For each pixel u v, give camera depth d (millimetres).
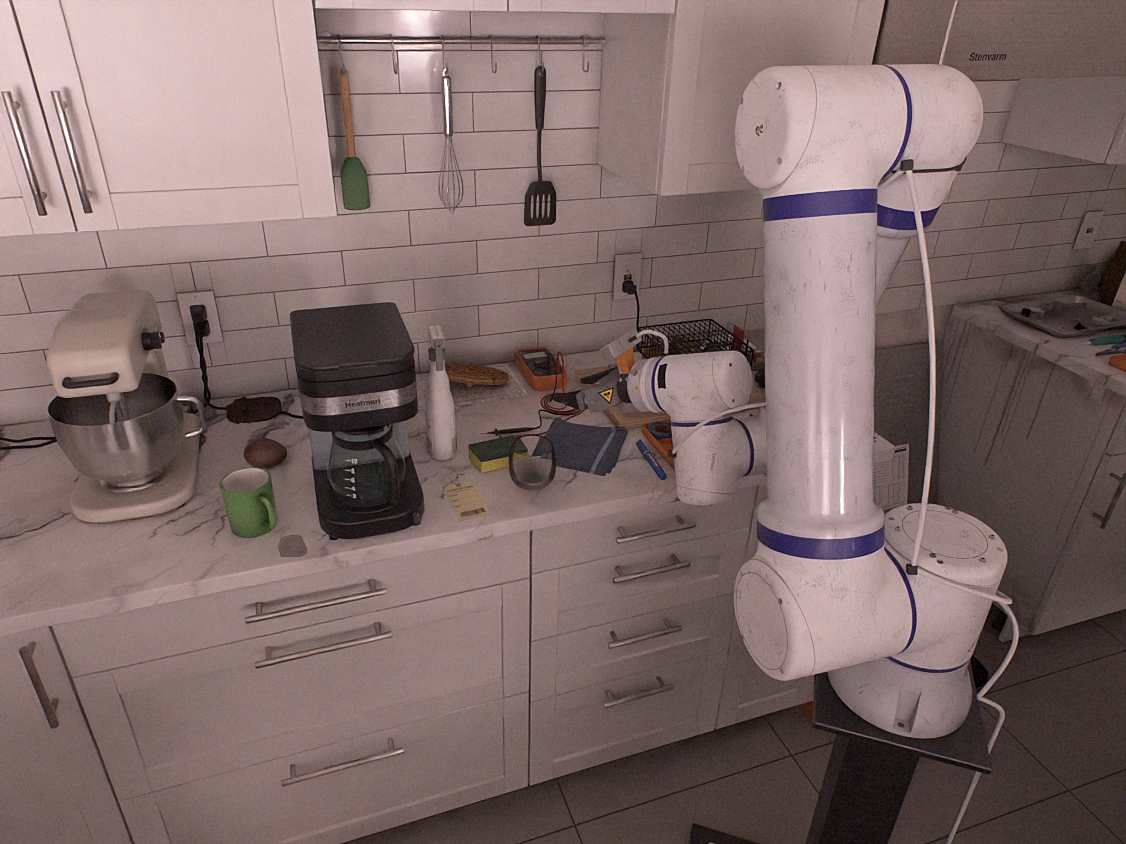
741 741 2093
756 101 903
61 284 1562
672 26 1413
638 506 1489
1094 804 1962
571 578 1580
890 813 1246
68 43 1126
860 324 914
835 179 874
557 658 1690
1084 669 2349
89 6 1122
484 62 1632
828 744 2094
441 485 1493
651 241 1960
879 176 917
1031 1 1429
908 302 2348
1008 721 2175
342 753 1592
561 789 1958
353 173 1586
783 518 979
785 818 1904
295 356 1199
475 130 1690
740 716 2011
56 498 1430
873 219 904
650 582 1677
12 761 1347
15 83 1127
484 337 1928
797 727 2137
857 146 871
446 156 1695
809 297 908
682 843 1842
